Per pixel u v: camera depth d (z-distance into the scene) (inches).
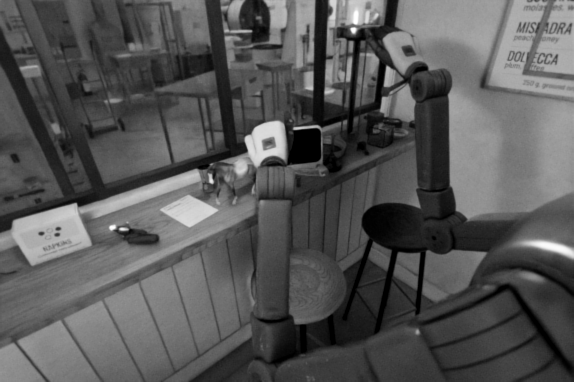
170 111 213.63
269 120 191.41
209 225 33.49
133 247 30.69
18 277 27.57
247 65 200.06
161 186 38.90
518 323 12.12
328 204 64.90
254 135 31.04
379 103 64.14
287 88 215.46
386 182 71.82
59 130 143.92
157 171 39.70
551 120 44.65
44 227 27.93
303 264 43.73
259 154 29.30
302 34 210.85
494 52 46.54
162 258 29.42
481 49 48.20
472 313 12.33
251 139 31.21
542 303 12.76
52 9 229.47
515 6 42.81
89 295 26.18
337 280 40.89
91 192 35.50
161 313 47.56
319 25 46.98
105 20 238.34
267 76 264.94
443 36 51.70
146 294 44.37
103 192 35.97
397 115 63.50
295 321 35.98
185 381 57.55
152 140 167.05
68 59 247.44
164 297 46.69
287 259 25.74
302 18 213.59
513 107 47.64
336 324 68.16
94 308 40.02
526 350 11.61
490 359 11.75
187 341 53.84
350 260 81.51
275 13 337.43
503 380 11.40
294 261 44.26
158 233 32.51
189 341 54.17
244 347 64.08
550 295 12.95
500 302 12.42
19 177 71.44
